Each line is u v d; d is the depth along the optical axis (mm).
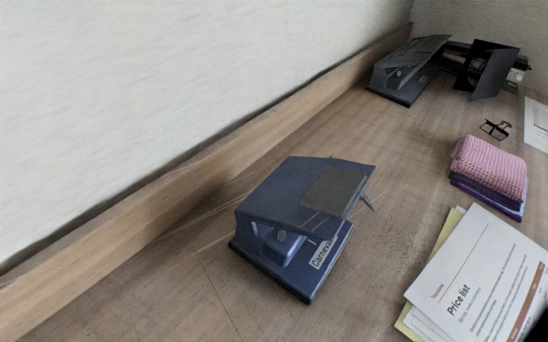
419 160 484
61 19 189
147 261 307
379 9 703
